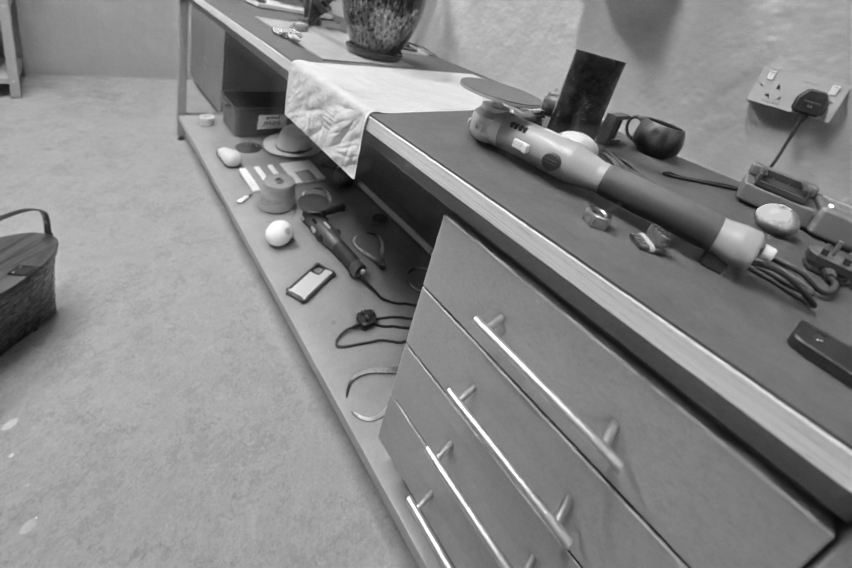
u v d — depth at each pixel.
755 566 0.310
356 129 0.655
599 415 0.400
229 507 0.761
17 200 1.370
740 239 0.398
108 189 1.548
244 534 0.731
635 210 0.468
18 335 0.923
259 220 1.377
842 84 0.711
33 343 0.947
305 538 0.747
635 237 0.439
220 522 0.738
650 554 0.370
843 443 0.251
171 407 0.895
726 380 0.294
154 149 1.914
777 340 0.334
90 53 2.502
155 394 0.912
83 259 1.210
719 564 0.329
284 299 1.082
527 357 0.463
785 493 0.296
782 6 0.798
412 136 0.585
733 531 0.320
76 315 1.039
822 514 0.288
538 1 1.212
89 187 1.530
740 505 0.315
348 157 0.681
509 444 0.491
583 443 0.415
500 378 0.496
